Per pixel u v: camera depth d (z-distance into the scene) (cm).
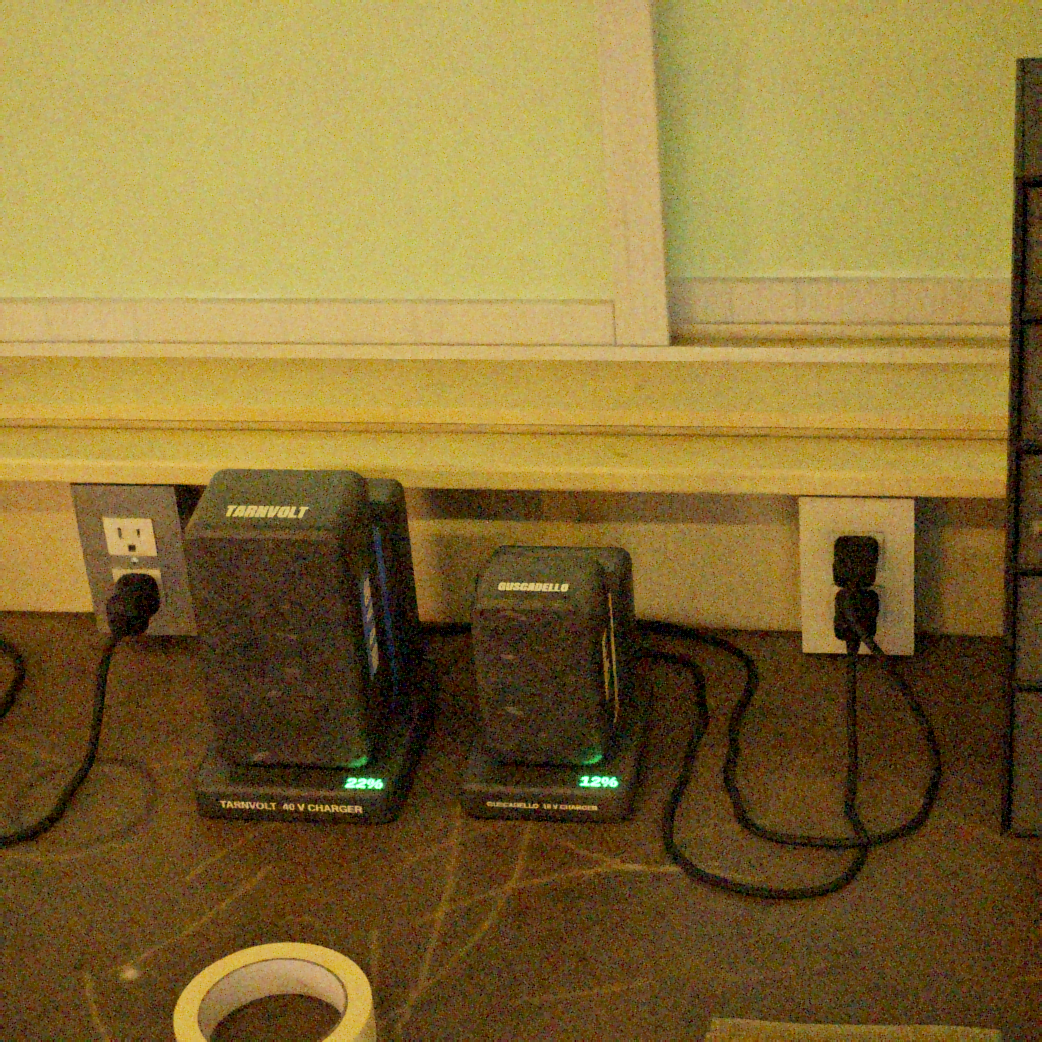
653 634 169.4
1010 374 137.0
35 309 173.6
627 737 155.4
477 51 159.8
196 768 160.5
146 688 168.5
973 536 163.0
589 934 144.1
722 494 164.3
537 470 160.1
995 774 153.8
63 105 166.2
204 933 146.7
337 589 147.2
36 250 172.1
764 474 157.7
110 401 168.4
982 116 160.2
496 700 150.7
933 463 156.8
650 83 158.2
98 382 170.9
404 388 166.9
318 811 153.8
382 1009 140.1
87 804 158.1
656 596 169.1
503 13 158.2
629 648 156.7
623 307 166.4
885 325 167.2
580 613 146.5
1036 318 131.5
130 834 155.2
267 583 147.7
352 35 160.5
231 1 160.6
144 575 169.5
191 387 169.3
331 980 139.5
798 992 138.7
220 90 163.9
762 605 168.2
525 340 168.8
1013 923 142.2
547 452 161.5
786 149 163.4
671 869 148.5
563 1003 139.4
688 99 162.7
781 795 153.6
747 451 159.7
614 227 163.6
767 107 162.1
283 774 154.8
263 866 151.6
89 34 163.4
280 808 154.2
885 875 146.6
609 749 154.5
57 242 171.6
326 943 145.2
